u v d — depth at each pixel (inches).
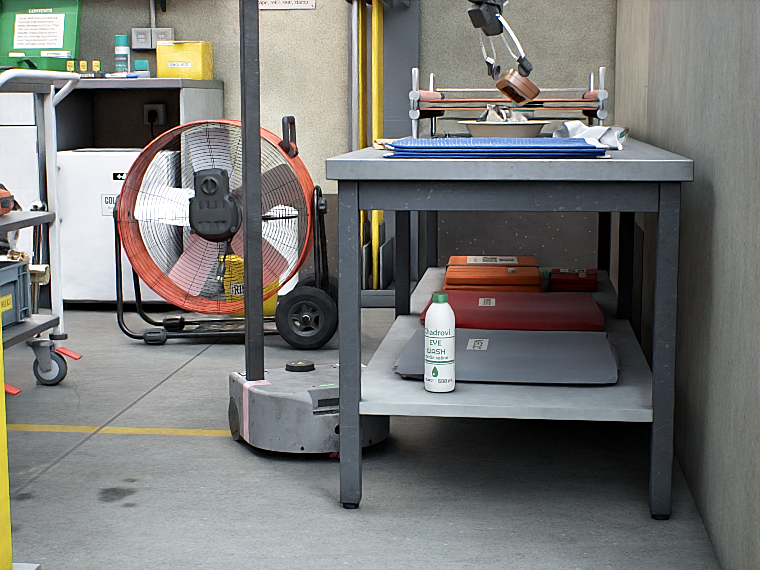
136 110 214.33
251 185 113.37
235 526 95.01
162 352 161.55
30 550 90.02
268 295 165.06
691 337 103.75
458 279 151.61
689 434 104.15
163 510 98.79
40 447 117.01
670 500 95.67
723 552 85.41
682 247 110.72
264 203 168.96
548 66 205.11
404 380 105.29
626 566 86.62
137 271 165.98
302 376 117.84
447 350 100.33
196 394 138.17
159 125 214.21
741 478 78.67
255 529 94.33
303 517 97.04
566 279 154.97
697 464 99.02
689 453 103.98
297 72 210.15
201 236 164.49
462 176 93.38
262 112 211.78
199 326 172.38
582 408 95.67
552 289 155.14
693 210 103.62
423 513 97.91
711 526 91.09
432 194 94.78
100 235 190.46
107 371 150.16
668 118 123.50
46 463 111.79
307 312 162.18
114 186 189.15
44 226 193.86
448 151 94.21
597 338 114.81
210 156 167.98
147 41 210.38
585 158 93.92
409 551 89.62
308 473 108.57
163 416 128.49
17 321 136.20
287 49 209.82
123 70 206.92
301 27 209.03
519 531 93.74
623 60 185.55
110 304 200.30
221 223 163.57
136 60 198.48
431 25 206.45
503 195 94.15
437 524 95.35
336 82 209.60
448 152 94.84
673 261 93.17
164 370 150.64
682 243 110.76
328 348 163.90
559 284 155.17
